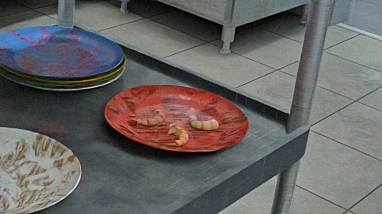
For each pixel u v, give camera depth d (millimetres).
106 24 2845
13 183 856
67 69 1103
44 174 880
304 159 2092
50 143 919
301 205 1881
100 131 1001
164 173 925
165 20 2958
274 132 1055
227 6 2543
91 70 1109
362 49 2921
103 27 2814
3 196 831
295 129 1046
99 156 943
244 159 978
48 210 828
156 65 1198
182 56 2652
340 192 1958
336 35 3030
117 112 1020
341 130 2278
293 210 1857
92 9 2974
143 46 2693
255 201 1873
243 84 2497
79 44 1184
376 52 2909
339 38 3003
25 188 850
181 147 974
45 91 1088
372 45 2974
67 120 1017
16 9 2878
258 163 948
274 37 2928
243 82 2512
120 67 1106
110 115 1002
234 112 1054
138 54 1214
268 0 2726
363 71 2720
